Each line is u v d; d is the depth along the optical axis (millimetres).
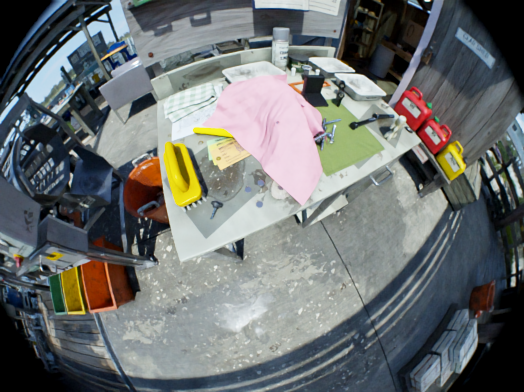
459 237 999
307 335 831
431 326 643
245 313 917
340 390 547
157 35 309
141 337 756
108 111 2074
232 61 530
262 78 387
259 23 411
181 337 808
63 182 502
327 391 563
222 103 436
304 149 332
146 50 334
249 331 859
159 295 941
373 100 532
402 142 429
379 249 1070
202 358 741
